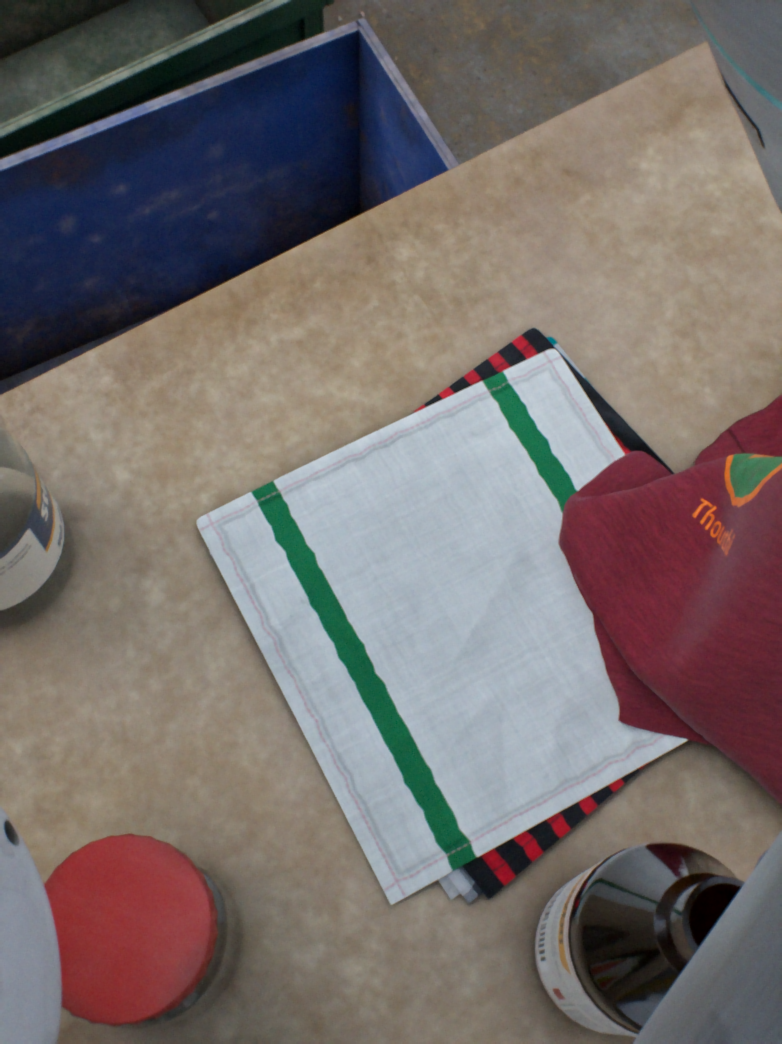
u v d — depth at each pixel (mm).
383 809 535
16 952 281
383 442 595
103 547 577
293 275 631
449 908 524
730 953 73
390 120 1121
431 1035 507
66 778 539
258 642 559
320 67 1110
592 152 663
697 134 670
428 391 610
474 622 565
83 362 610
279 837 533
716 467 561
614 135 668
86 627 563
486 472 591
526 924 523
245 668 558
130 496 586
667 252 643
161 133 1084
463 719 549
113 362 611
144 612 566
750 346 624
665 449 603
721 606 504
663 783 546
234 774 542
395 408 606
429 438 597
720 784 546
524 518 583
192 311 622
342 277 632
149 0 1469
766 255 644
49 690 552
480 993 513
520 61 1461
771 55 137
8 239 1107
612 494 560
